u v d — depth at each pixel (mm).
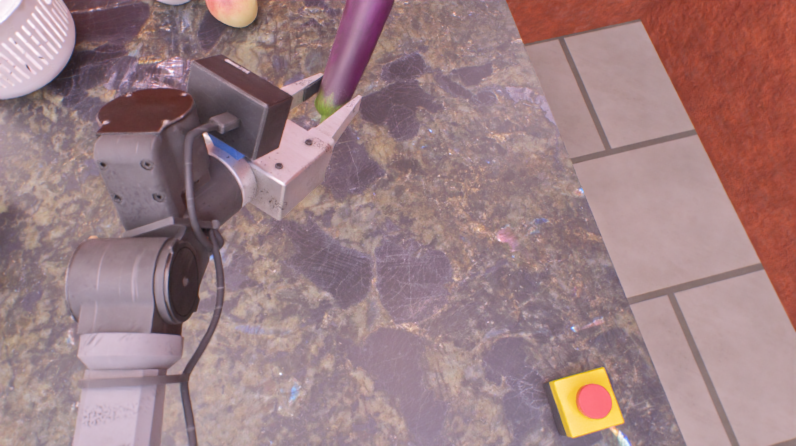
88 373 305
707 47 1563
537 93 874
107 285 306
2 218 802
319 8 932
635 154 1674
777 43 1324
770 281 1537
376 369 728
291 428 703
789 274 1461
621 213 1608
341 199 812
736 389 1438
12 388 720
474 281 769
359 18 516
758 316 1504
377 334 744
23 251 785
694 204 1617
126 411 297
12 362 732
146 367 306
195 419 707
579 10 1719
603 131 1701
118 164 315
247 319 751
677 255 1564
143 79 884
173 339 317
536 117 859
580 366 729
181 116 334
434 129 852
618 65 1785
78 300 307
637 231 1588
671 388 1439
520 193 815
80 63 895
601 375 673
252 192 422
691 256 1562
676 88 1745
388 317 752
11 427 704
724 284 1534
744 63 1442
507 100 870
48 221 800
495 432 701
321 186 819
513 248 785
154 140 317
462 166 830
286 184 411
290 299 760
